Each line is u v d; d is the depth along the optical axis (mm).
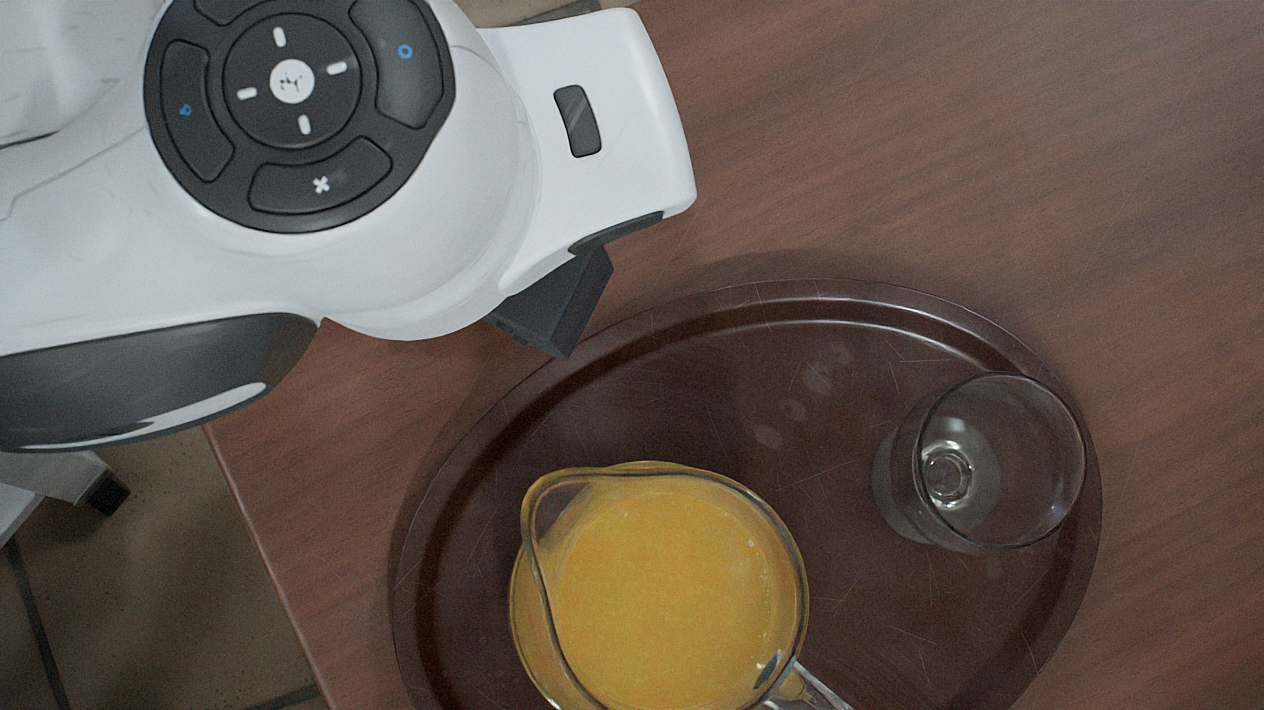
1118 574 864
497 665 828
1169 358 885
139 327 496
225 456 837
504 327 670
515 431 843
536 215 599
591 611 776
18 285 486
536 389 841
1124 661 857
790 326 867
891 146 890
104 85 511
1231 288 893
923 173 889
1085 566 849
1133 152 901
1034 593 855
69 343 493
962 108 897
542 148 604
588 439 849
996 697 835
